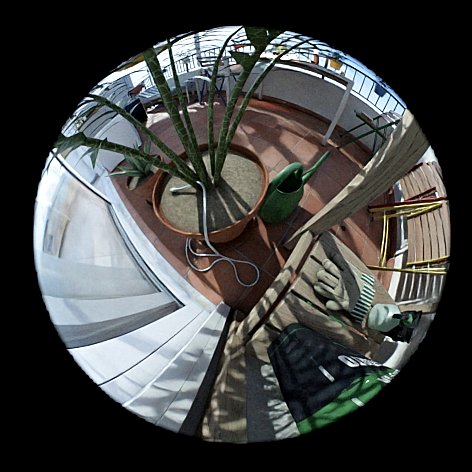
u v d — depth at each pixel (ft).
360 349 0.625
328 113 2.753
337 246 0.995
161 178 1.121
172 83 3.698
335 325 0.786
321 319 0.819
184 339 0.778
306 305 0.865
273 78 2.444
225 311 1.388
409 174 0.887
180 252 1.878
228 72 1.673
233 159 1.216
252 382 0.479
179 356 0.371
